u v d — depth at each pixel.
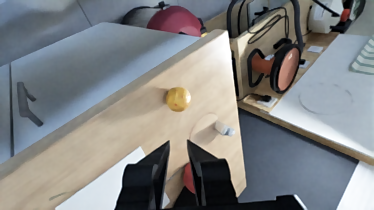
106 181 0.318
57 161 0.257
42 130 0.314
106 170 0.314
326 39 1.450
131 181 0.120
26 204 0.248
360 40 1.353
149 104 0.330
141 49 0.494
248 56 0.956
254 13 1.586
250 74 1.001
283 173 0.835
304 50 1.408
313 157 0.856
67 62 0.565
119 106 0.292
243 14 1.543
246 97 1.153
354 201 0.694
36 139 0.298
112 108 0.286
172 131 0.392
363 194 0.704
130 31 0.658
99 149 0.293
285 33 1.207
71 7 0.920
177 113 0.384
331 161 0.823
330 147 0.866
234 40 0.923
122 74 0.406
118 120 0.299
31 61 0.677
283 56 0.857
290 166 0.851
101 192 0.319
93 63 0.502
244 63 1.014
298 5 1.120
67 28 0.937
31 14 0.833
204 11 1.489
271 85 0.935
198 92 0.406
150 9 0.959
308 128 0.909
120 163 0.326
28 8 0.820
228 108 0.508
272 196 0.774
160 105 0.347
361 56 1.193
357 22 1.673
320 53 1.330
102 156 0.301
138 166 0.126
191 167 0.173
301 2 1.230
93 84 0.403
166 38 0.512
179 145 0.422
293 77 1.028
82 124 0.265
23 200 0.244
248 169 0.889
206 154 0.157
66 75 0.483
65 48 0.701
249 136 1.030
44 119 0.340
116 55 0.506
